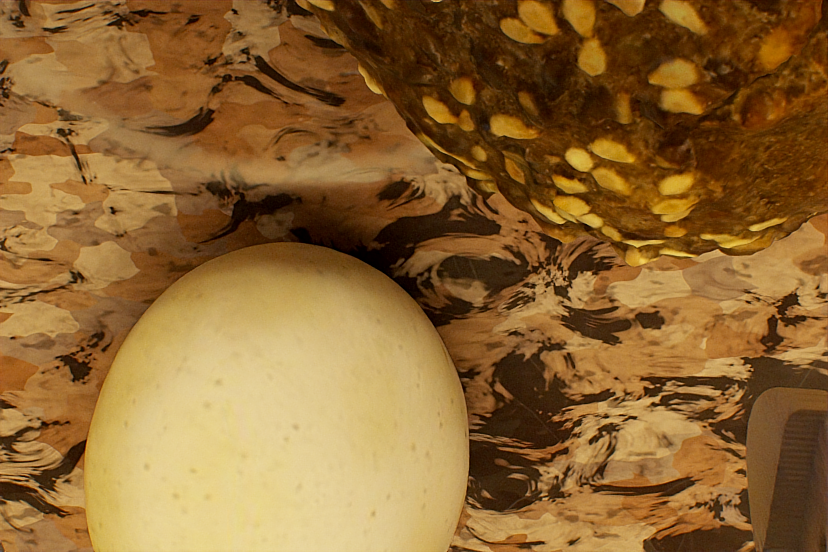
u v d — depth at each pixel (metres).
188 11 0.201
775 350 0.217
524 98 0.170
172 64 0.203
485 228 0.211
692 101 0.166
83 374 0.218
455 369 0.203
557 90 0.168
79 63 0.203
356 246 0.211
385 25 0.174
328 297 0.188
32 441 0.221
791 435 0.113
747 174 0.176
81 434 0.221
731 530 0.226
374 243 0.211
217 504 0.181
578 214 0.183
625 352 0.217
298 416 0.182
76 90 0.204
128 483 0.184
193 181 0.208
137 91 0.204
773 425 0.116
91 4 0.200
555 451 0.222
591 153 0.174
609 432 0.221
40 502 0.224
